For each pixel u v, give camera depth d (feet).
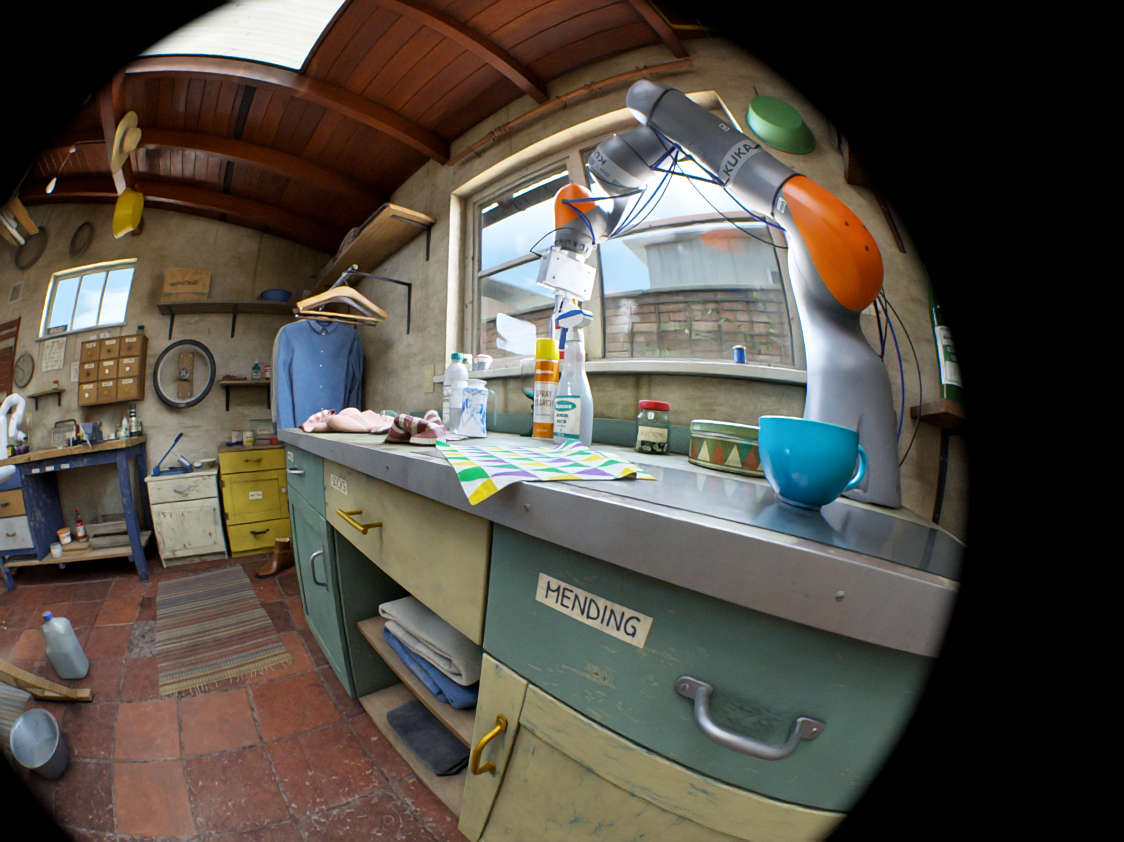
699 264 8.420
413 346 4.612
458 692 1.727
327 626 3.027
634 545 0.537
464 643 1.812
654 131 0.829
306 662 3.594
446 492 0.985
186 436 6.205
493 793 1.055
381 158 3.794
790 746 0.195
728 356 4.801
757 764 0.278
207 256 5.403
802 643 0.288
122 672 2.251
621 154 1.179
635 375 2.200
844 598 0.199
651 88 0.552
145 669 2.512
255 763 1.913
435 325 4.144
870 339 0.583
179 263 4.981
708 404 1.761
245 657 3.405
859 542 0.238
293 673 3.349
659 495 0.625
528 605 0.866
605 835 0.580
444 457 1.127
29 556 2.587
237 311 6.248
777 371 1.239
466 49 1.382
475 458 1.091
